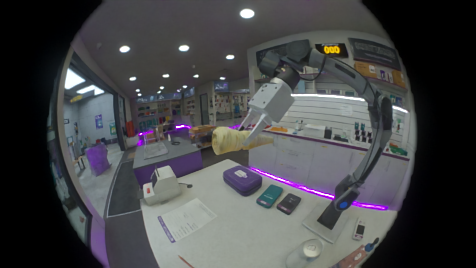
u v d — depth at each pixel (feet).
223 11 3.093
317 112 4.869
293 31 4.173
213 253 0.676
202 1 2.256
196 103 22.455
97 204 2.271
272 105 0.783
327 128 3.960
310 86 4.826
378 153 0.358
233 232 0.949
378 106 0.303
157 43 4.581
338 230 0.532
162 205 1.267
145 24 2.494
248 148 0.991
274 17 3.309
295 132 4.958
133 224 2.563
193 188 1.739
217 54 8.127
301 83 4.727
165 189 1.384
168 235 0.803
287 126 6.424
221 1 2.401
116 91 8.634
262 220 1.080
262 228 0.965
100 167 5.254
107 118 13.489
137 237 2.030
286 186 1.635
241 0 2.361
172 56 7.017
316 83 4.523
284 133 5.202
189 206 1.331
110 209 2.613
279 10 2.701
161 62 7.521
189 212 1.222
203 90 20.582
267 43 5.945
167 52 6.148
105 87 5.895
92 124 10.740
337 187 0.775
